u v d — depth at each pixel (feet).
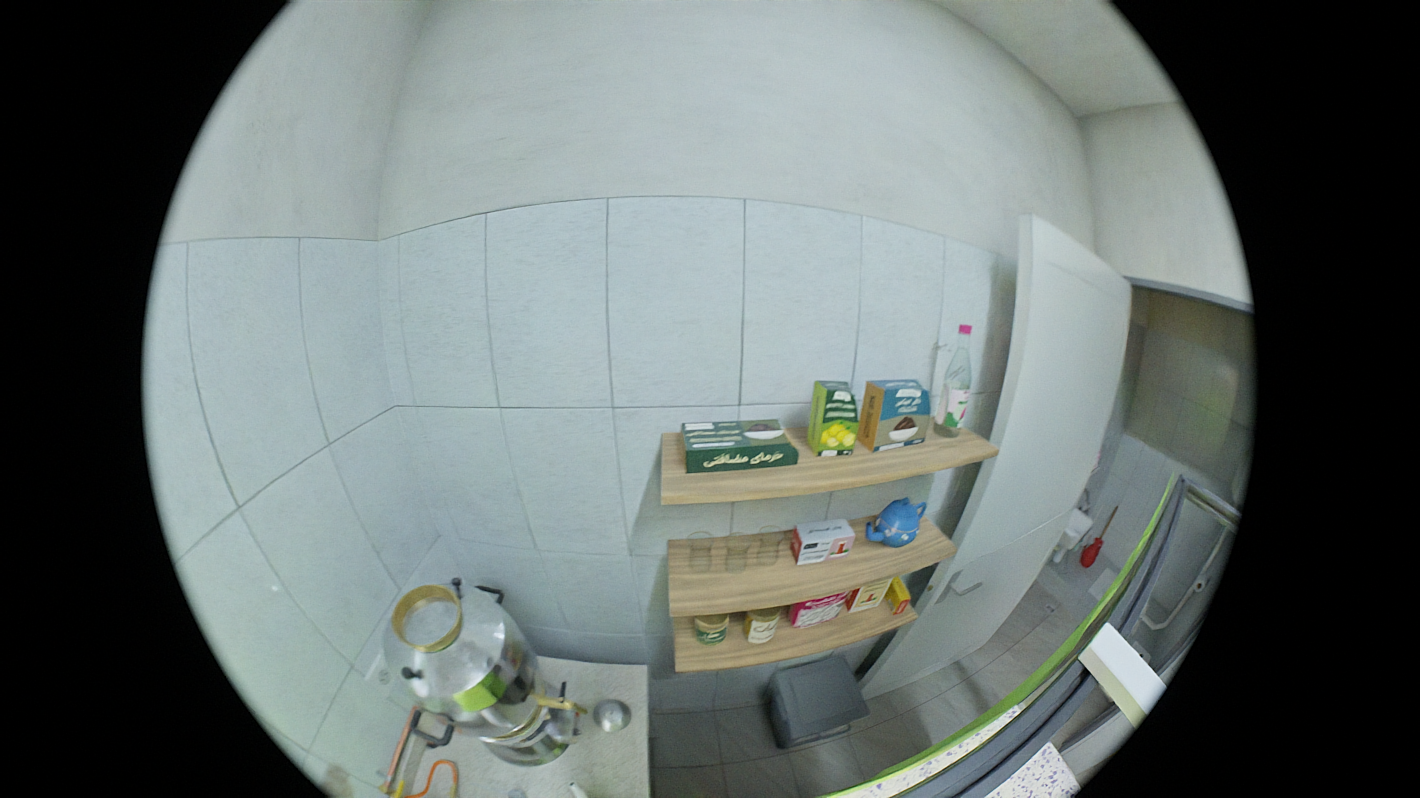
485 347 1.898
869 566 2.000
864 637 2.152
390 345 1.791
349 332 1.398
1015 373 1.800
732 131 1.678
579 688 1.930
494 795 0.707
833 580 1.925
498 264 1.766
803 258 1.943
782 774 2.284
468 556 2.372
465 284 1.769
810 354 2.120
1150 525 0.355
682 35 1.424
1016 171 1.815
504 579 2.461
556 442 2.124
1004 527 2.261
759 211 1.841
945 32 1.364
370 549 1.371
